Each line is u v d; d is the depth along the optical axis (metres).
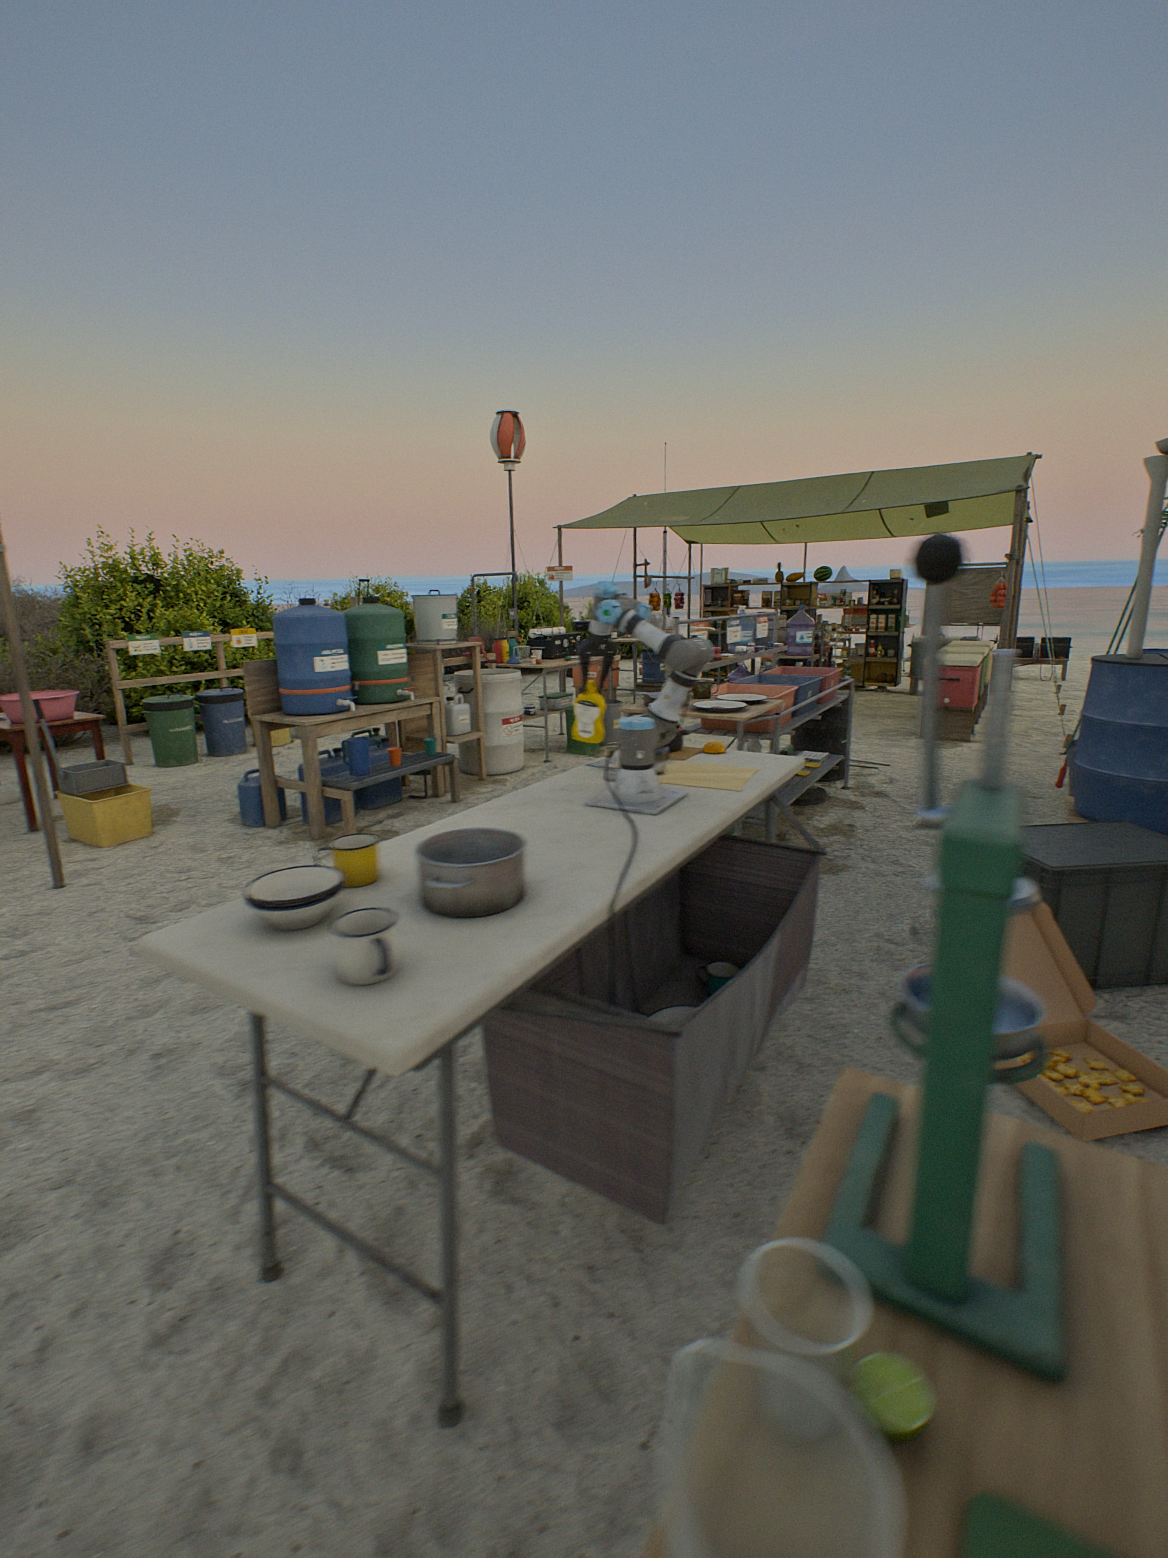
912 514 8.192
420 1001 0.955
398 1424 1.115
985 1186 0.664
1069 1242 0.606
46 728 3.854
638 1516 0.997
